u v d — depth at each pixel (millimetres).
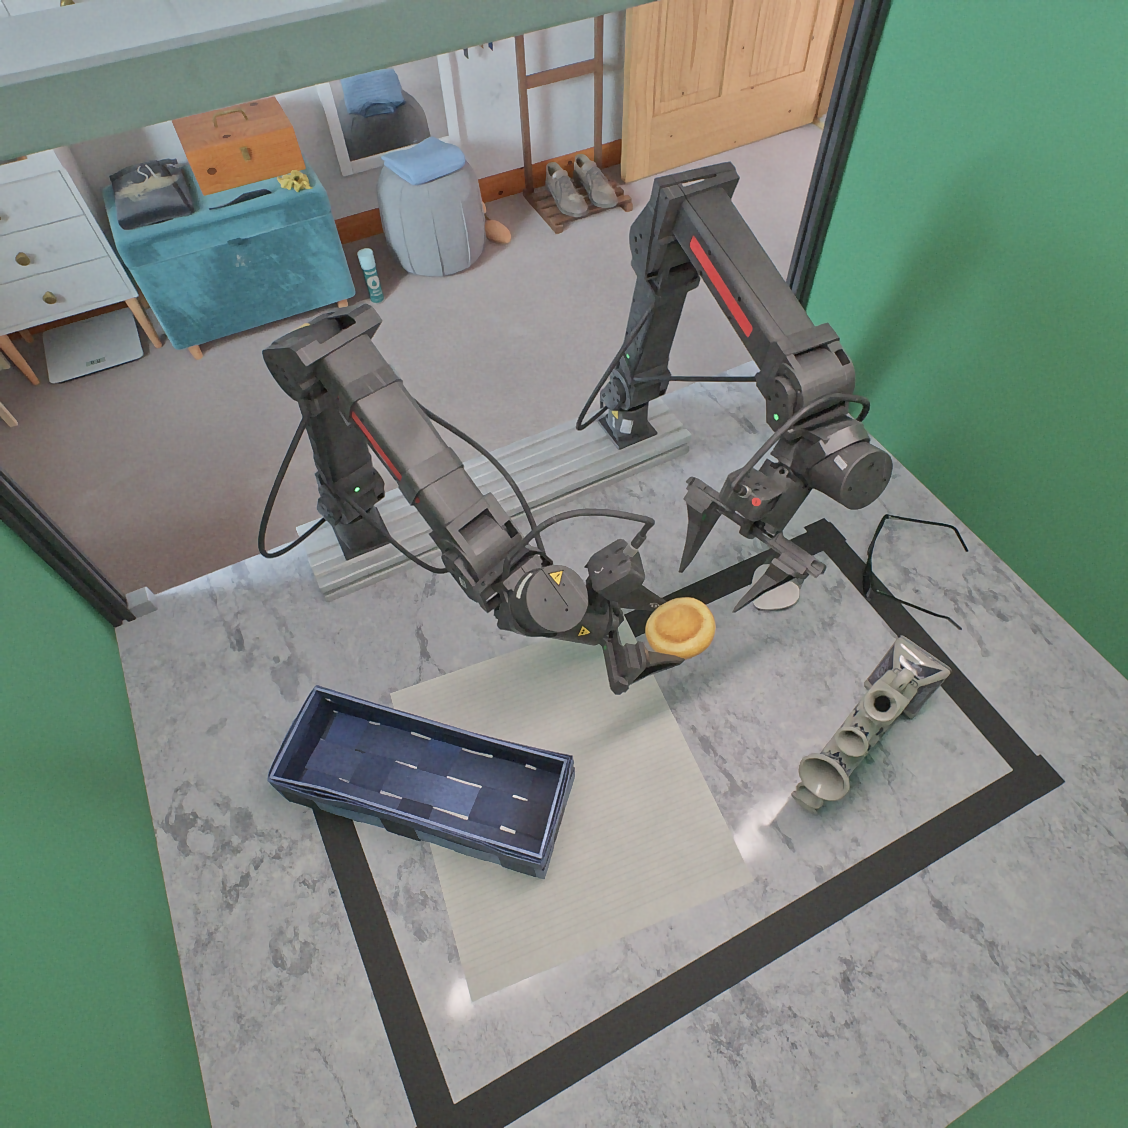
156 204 2118
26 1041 534
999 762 915
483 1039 766
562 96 2812
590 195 2868
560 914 830
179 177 2237
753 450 1212
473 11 196
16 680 732
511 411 2306
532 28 206
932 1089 734
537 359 2438
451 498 714
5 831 613
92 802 775
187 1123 692
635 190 2991
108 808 804
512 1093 740
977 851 857
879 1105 728
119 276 2285
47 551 910
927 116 909
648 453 1163
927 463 1136
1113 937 805
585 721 957
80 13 182
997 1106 685
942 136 902
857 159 1029
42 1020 559
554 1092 740
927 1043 755
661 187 757
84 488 2171
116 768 865
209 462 2217
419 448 704
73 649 890
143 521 2097
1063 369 881
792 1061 750
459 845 835
